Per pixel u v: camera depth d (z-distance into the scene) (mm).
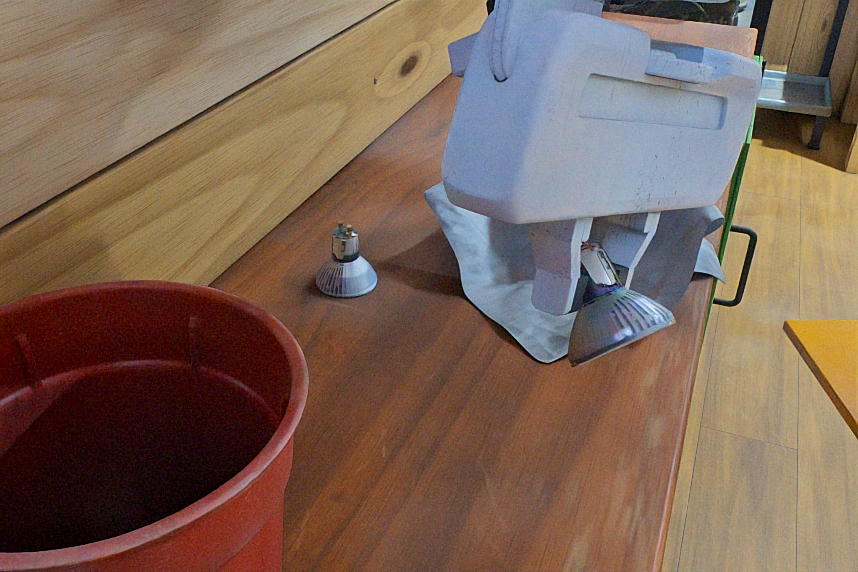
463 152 299
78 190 519
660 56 330
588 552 465
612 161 333
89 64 504
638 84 336
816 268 2326
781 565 1463
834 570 1457
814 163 2936
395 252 738
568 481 510
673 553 1480
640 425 554
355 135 889
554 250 352
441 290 688
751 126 1132
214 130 642
